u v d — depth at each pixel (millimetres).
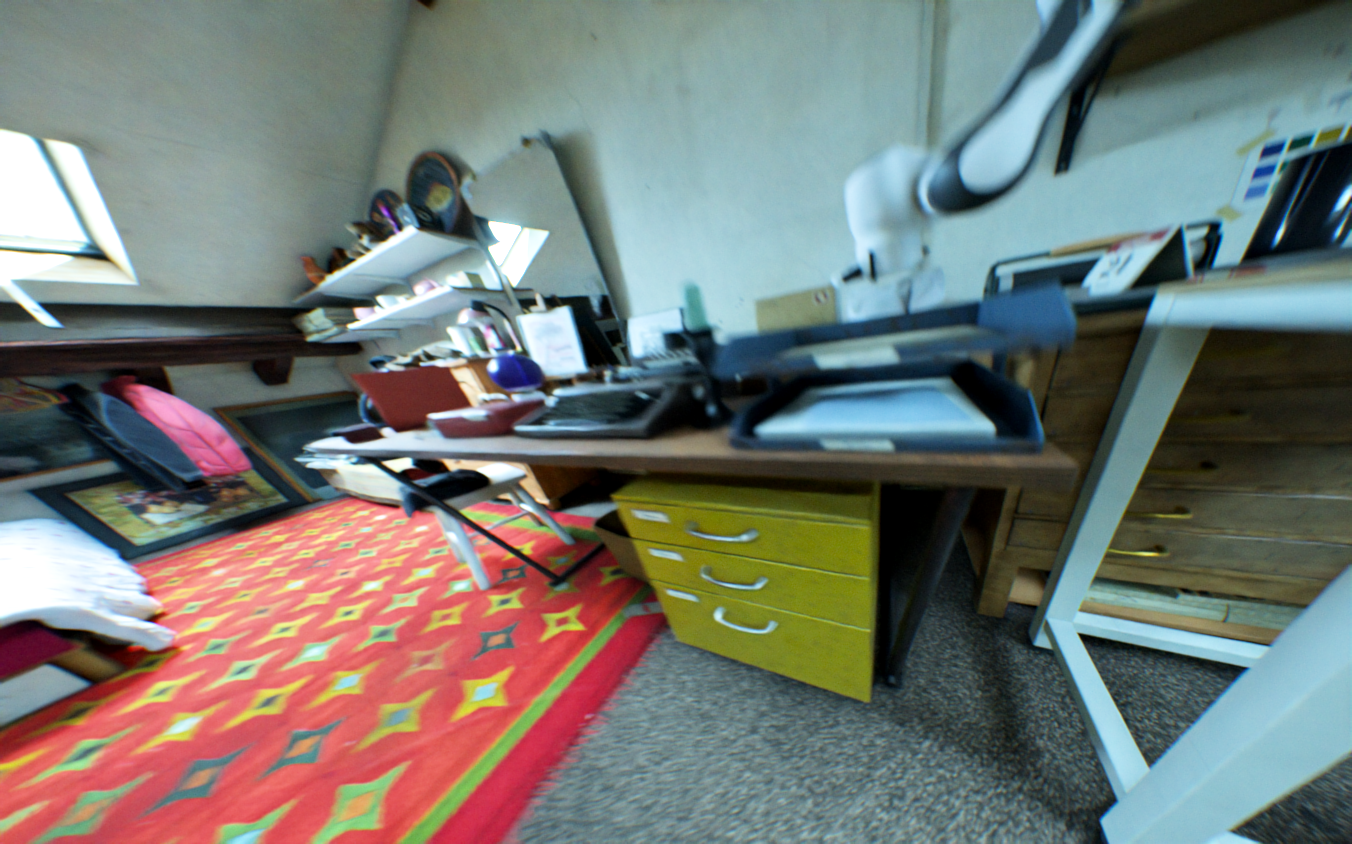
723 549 530
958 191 393
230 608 1295
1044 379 526
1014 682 652
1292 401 434
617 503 581
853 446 322
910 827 487
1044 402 545
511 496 1445
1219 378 449
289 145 1313
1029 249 835
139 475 1904
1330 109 597
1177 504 539
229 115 1165
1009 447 268
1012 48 695
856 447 322
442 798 601
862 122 836
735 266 1129
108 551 1789
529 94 1107
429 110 1275
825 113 854
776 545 476
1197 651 569
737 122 932
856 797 526
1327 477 457
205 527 2170
